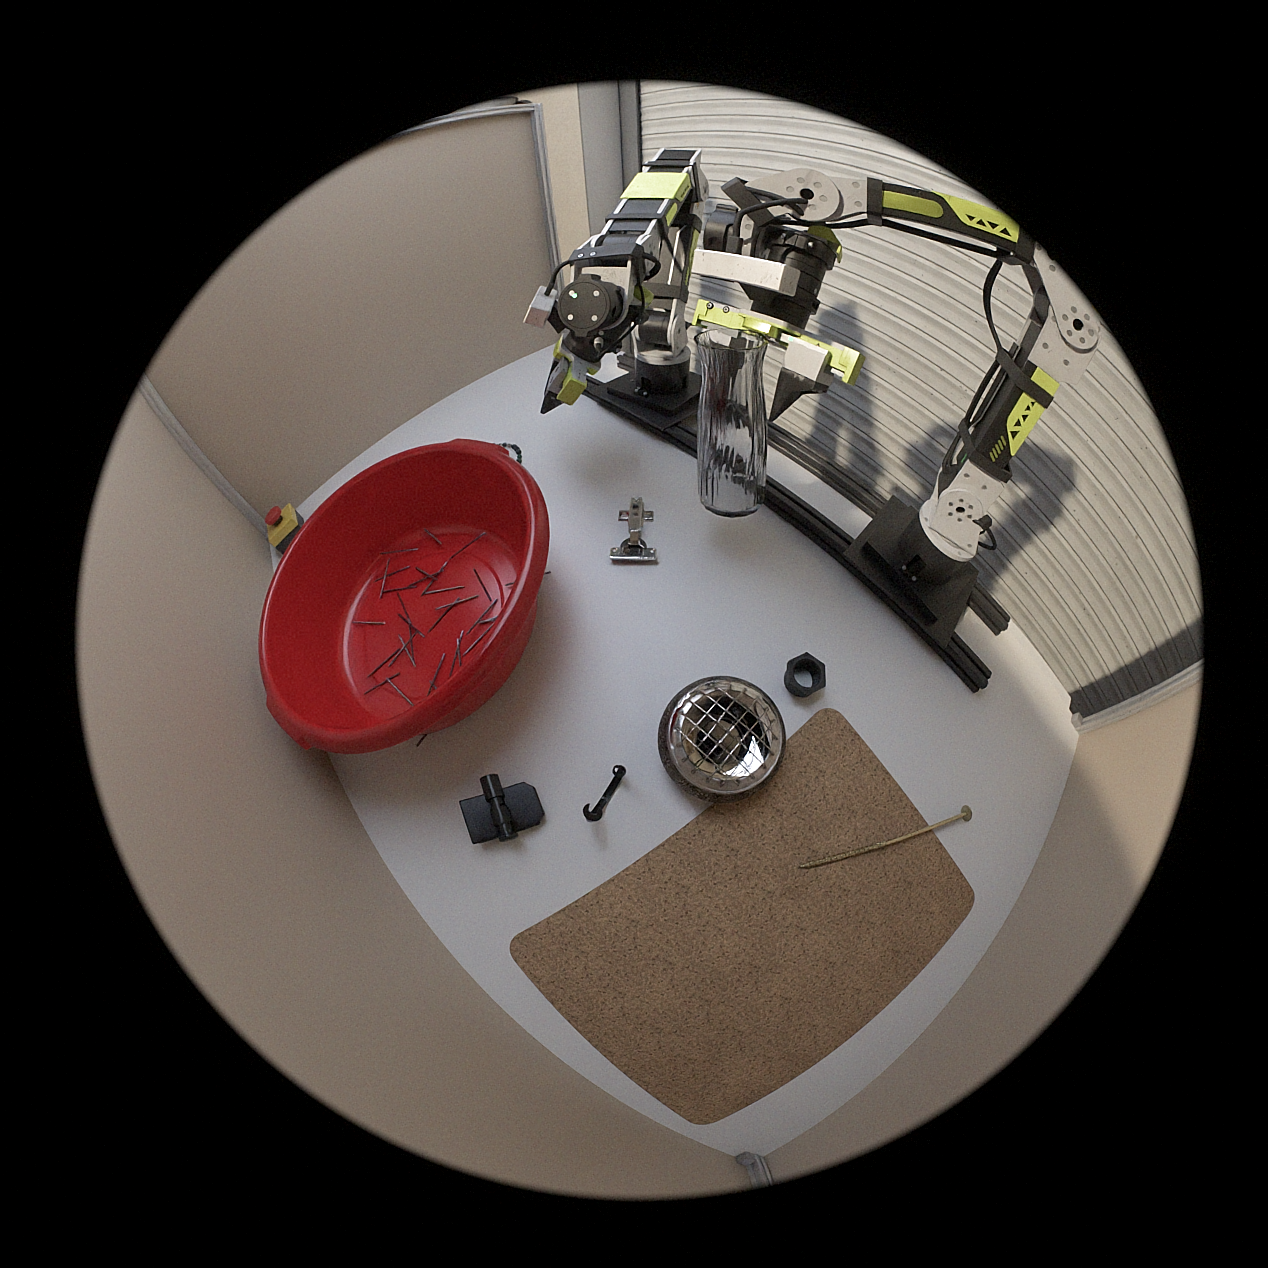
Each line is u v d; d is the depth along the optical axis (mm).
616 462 577
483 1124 110
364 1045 118
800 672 434
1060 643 588
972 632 448
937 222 105
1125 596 364
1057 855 265
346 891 254
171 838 102
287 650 349
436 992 235
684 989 294
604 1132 160
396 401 623
